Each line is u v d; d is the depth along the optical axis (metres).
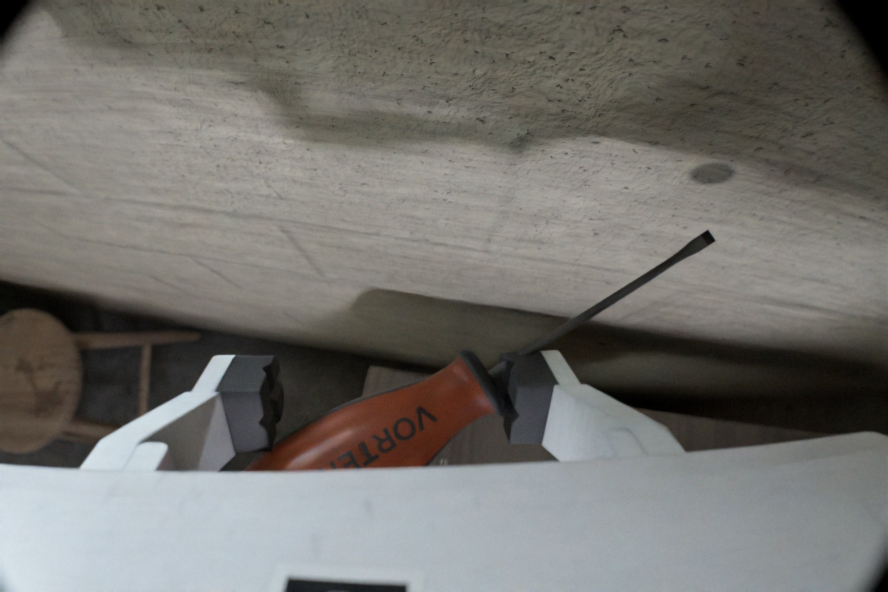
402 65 0.119
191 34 0.115
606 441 0.082
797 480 0.062
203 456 0.091
